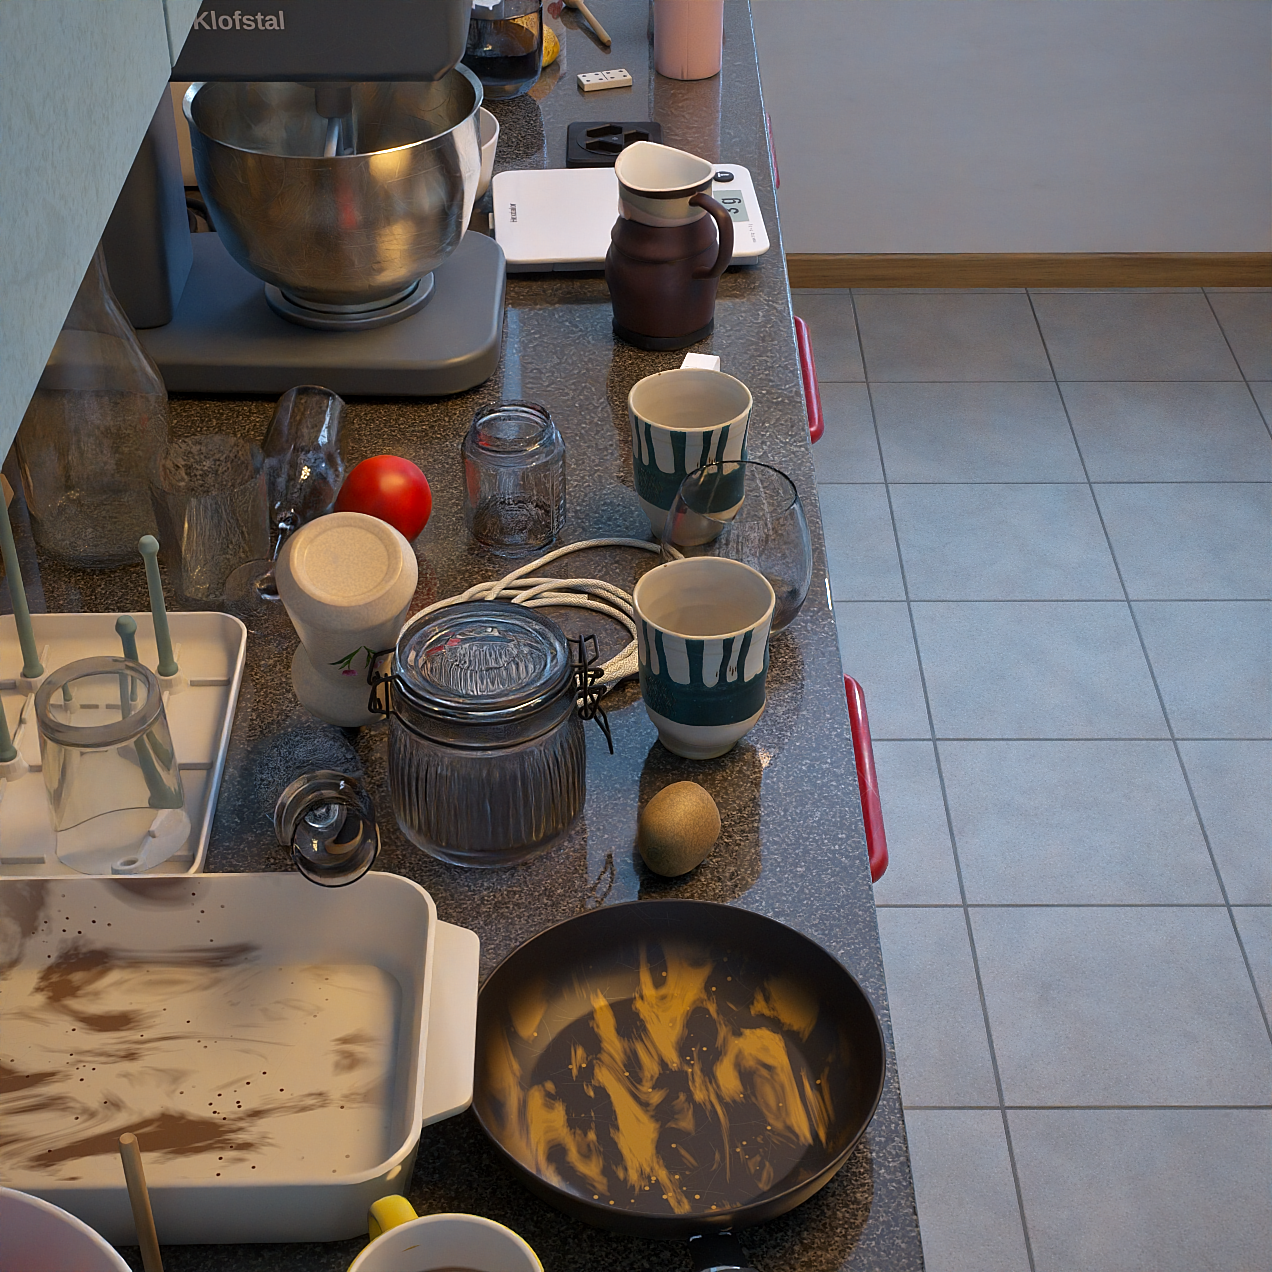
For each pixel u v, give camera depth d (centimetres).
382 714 121.0
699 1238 94.6
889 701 278.6
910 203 362.7
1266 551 306.2
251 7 144.7
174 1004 108.6
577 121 198.8
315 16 145.0
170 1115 102.8
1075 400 340.1
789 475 149.8
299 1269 96.5
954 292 369.5
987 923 245.7
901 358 351.0
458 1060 99.3
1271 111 353.4
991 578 300.8
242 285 164.9
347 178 147.8
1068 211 363.7
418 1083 98.0
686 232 158.8
